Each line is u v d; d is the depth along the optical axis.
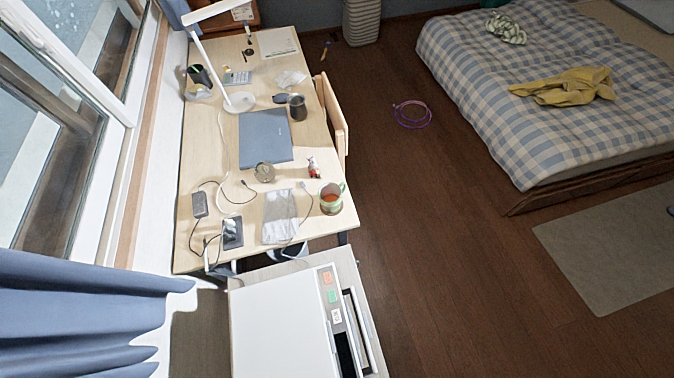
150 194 0.800
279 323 0.690
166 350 0.703
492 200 1.682
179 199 0.933
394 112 2.141
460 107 1.640
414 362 1.253
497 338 1.299
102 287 0.442
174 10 1.100
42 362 0.334
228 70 1.320
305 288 0.735
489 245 1.549
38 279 0.322
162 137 0.953
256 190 0.947
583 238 1.556
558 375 1.216
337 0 2.576
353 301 0.817
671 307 1.356
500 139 1.394
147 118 0.872
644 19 1.836
